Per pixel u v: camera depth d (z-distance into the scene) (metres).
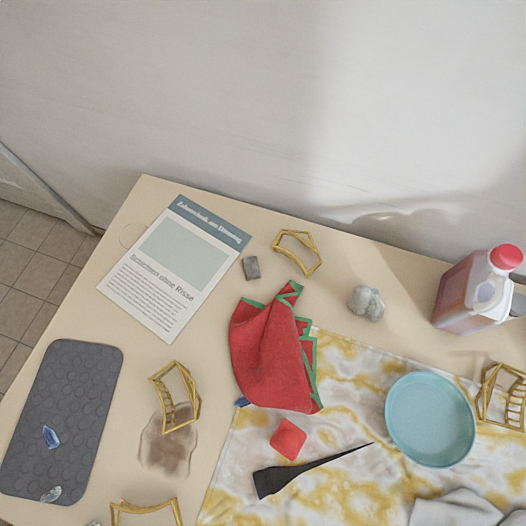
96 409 0.563
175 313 0.628
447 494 0.489
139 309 0.634
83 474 0.524
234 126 0.580
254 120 0.549
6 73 0.679
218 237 0.692
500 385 0.557
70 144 0.863
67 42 0.539
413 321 0.608
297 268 0.660
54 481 0.521
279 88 0.473
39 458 0.535
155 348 0.606
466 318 0.508
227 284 0.652
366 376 0.571
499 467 0.509
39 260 1.533
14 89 0.722
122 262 0.677
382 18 0.347
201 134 0.632
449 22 0.329
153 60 0.509
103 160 0.879
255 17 0.393
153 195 0.748
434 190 0.545
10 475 0.527
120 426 0.554
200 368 0.589
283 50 0.419
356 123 0.481
